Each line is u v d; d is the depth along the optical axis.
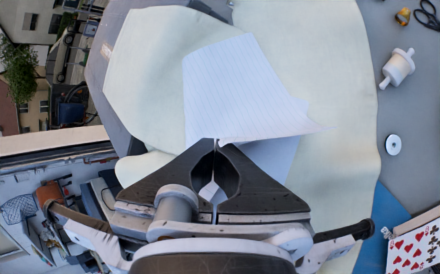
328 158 0.166
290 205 0.071
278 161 0.194
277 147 0.198
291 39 0.187
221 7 0.238
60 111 1.609
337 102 0.170
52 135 0.960
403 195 0.121
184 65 0.201
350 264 0.153
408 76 0.102
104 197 1.254
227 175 0.111
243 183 0.085
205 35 0.198
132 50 0.224
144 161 0.225
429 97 0.087
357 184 0.149
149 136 0.235
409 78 0.102
